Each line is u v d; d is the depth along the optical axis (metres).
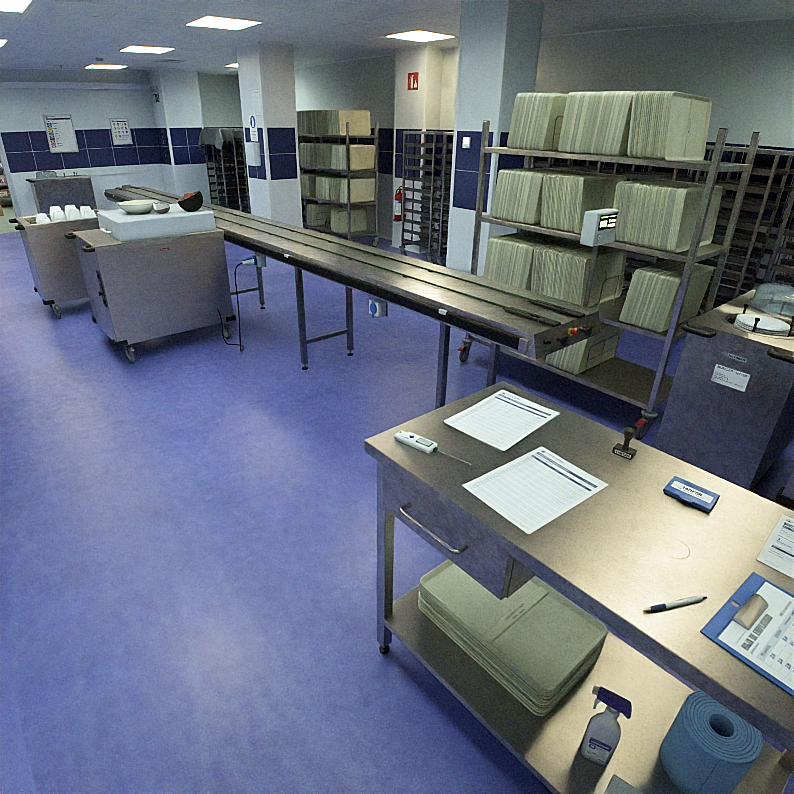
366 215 7.861
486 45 4.031
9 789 1.381
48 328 4.657
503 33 3.884
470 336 4.011
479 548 1.186
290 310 5.167
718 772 1.158
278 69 6.434
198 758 1.493
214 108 10.320
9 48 6.124
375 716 1.626
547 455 1.369
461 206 4.736
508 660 1.447
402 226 6.971
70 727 1.553
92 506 2.496
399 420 3.289
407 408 3.429
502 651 1.490
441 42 6.157
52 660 1.756
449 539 1.267
